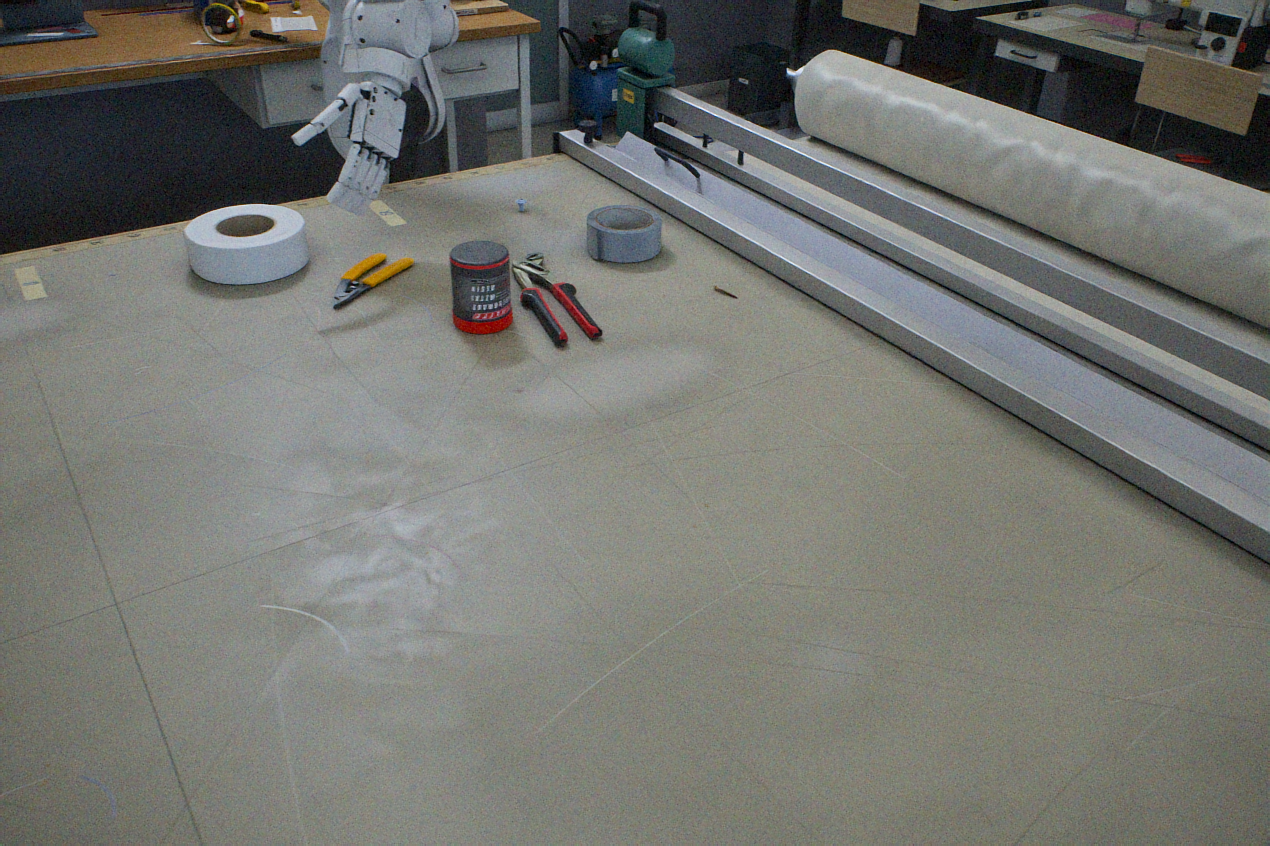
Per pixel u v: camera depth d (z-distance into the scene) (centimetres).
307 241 151.2
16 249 283.5
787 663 84.9
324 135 316.1
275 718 78.4
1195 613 91.6
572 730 78.4
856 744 78.2
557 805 72.9
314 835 70.3
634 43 176.8
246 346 125.1
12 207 278.0
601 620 88.3
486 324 128.8
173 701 79.4
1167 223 140.4
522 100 284.3
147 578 90.7
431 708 79.7
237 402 114.7
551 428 112.5
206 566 92.3
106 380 117.6
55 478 102.2
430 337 128.5
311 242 151.0
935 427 115.3
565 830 71.2
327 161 320.5
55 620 86.1
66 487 101.0
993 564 96.2
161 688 80.5
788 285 144.4
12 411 111.7
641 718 79.6
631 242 146.9
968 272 142.9
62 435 108.3
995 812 73.6
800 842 71.1
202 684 80.9
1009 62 422.5
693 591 91.7
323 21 264.4
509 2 452.7
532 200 167.5
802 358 127.3
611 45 455.2
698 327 133.1
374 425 111.9
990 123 162.7
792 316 136.6
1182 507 103.1
